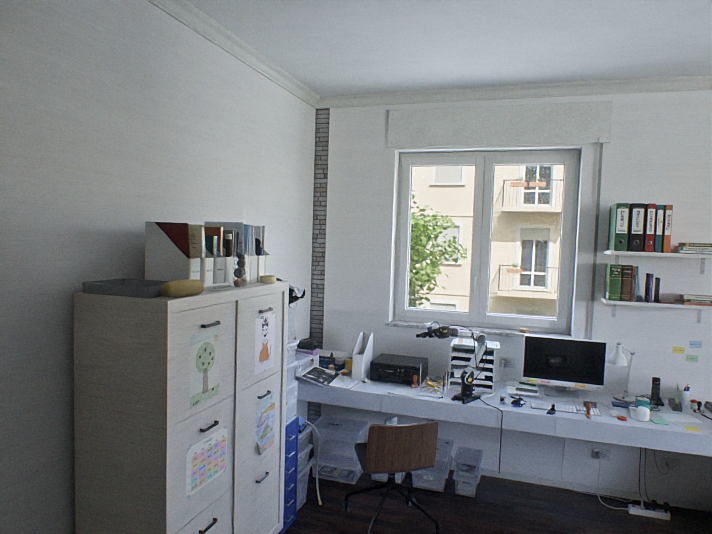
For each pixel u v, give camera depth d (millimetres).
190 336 2037
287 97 3800
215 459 2247
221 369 2263
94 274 2160
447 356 4036
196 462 2113
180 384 1990
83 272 2104
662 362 3560
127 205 2322
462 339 3833
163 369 1904
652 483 3611
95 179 2140
